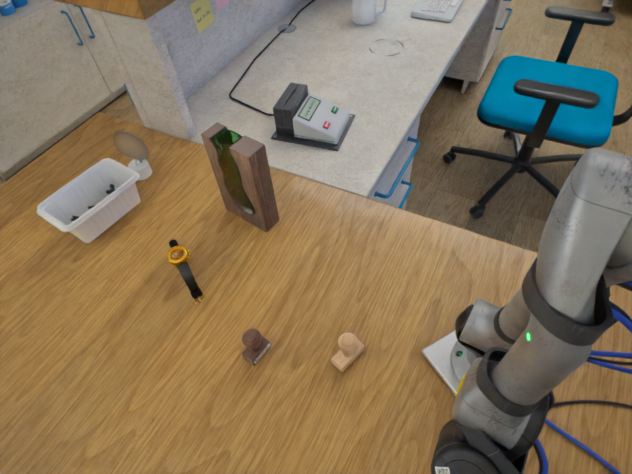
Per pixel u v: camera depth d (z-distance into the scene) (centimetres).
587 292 24.1
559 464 56.8
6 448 62.5
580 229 23.7
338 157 98.5
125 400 65.9
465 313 57.3
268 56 129.7
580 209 23.6
